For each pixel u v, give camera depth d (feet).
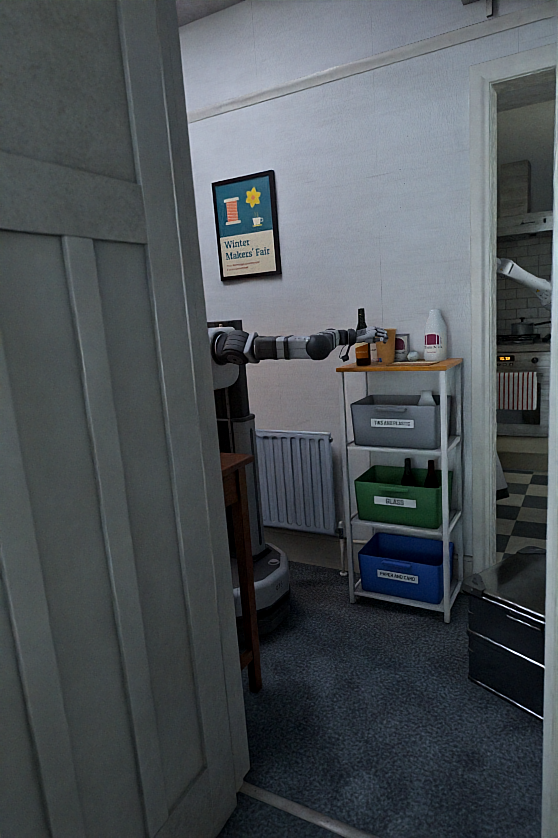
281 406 8.905
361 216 7.659
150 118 3.561
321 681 6.277
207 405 4.409
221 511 4.621
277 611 7.189
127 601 3.486
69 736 3.144
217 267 8.965
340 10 7.249
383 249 7.603
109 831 3.442
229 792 4.608
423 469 7.834
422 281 7.435
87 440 3.209
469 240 7.049
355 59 7.281
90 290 3.158
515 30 6.363
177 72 3.980
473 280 7.069
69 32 3.026
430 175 7.119
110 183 3.272
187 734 4.133
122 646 3.464
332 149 7.668
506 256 13.983
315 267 8.141
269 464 9.030
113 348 3.373
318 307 8.245
